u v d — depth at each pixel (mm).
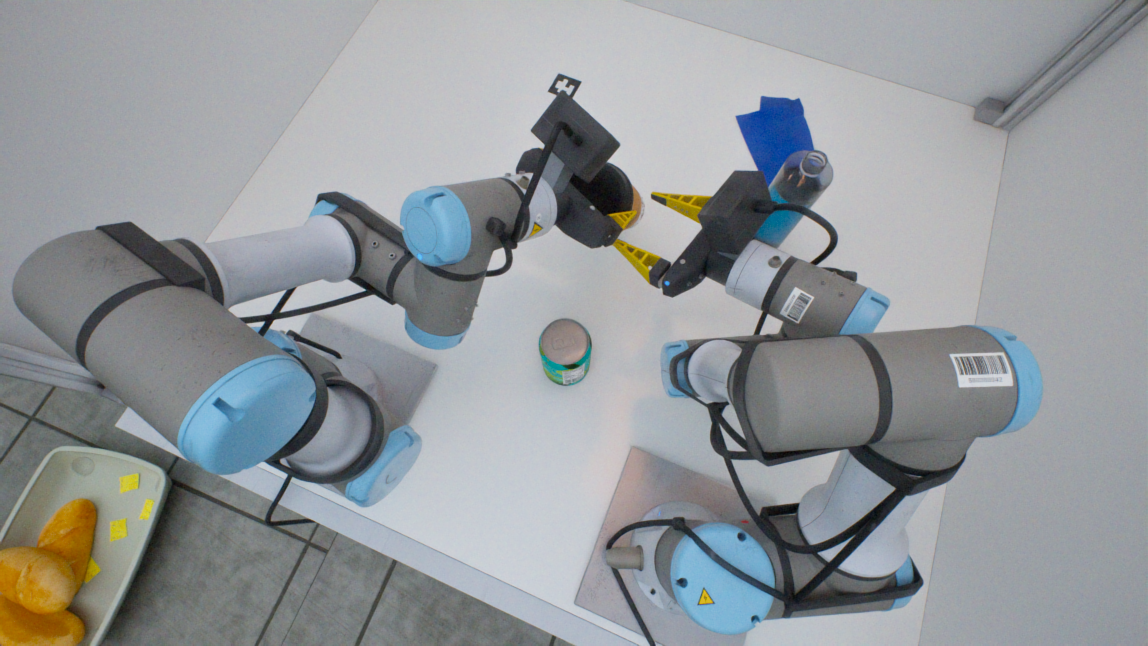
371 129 863
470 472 686
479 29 932
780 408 312
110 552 1350
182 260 329
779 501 673
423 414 710
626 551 598
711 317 754
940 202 815
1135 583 420
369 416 477
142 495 1395
